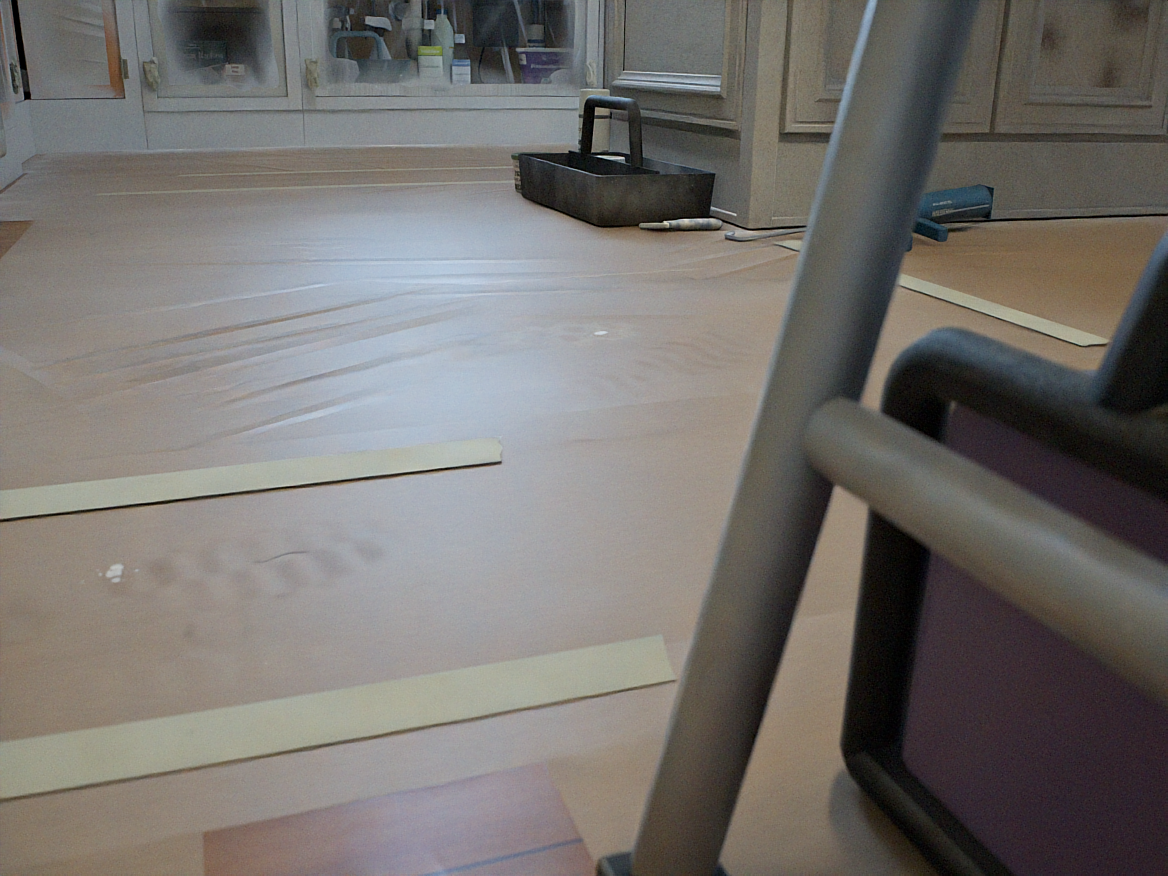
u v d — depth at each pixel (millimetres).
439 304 1175
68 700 450
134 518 628
